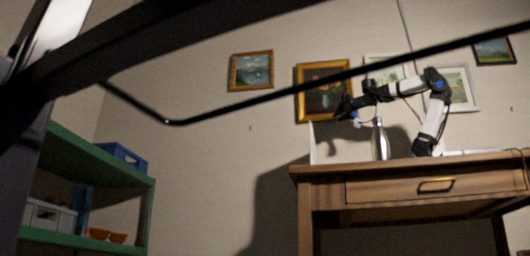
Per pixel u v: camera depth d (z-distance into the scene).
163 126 1.882
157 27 0.154
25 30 0.237
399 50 1.763
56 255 1.554
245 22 0.151
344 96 1.454
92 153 1.213
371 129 1.606
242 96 1.851
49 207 1.018
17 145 0.202
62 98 1.717
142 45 0.167
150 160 1.804
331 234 1.437
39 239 0.909
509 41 1.598
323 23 1.954
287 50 1.922
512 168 0.861
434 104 1.179
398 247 1.346
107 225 1.688
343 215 1.038
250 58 1.928
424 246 1.321
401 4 1.874
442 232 1.327
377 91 1.350
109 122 1.991
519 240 1.228
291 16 2.032
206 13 0.146
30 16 0.248
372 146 1.187
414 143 1.178
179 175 1.725
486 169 0.880
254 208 1.565
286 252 1.445
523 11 1.697
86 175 1.512
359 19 1.912
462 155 0.883
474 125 1.491
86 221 1.726
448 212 1.167
